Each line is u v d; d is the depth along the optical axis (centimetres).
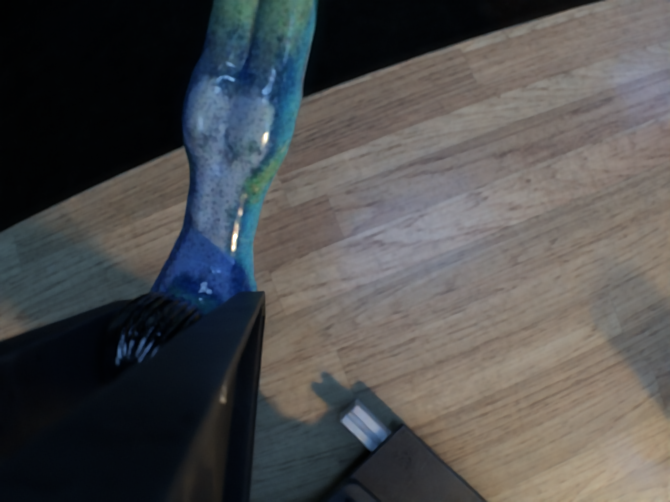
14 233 36.8
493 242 35.4
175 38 122.9
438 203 35.8
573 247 35.1
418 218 35.7
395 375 34.7
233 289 10.4
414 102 36.6
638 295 34.6
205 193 9.7
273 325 35.4
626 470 33.3
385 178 36.1
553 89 36.3
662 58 36.3
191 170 9.8
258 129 8.9
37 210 119.9
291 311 35.4
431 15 121.0
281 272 35.7
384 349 34.9
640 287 34.6
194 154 9.4
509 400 34.2
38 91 123.3
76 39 124.4
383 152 36.3
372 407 34.6
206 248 10.1
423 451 31.6
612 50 36.5
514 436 34.0
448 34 120.3
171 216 36.4
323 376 34.9
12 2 127.0
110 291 36.0
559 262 35.0
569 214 35.4
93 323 8.2
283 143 9.4
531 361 34.5
